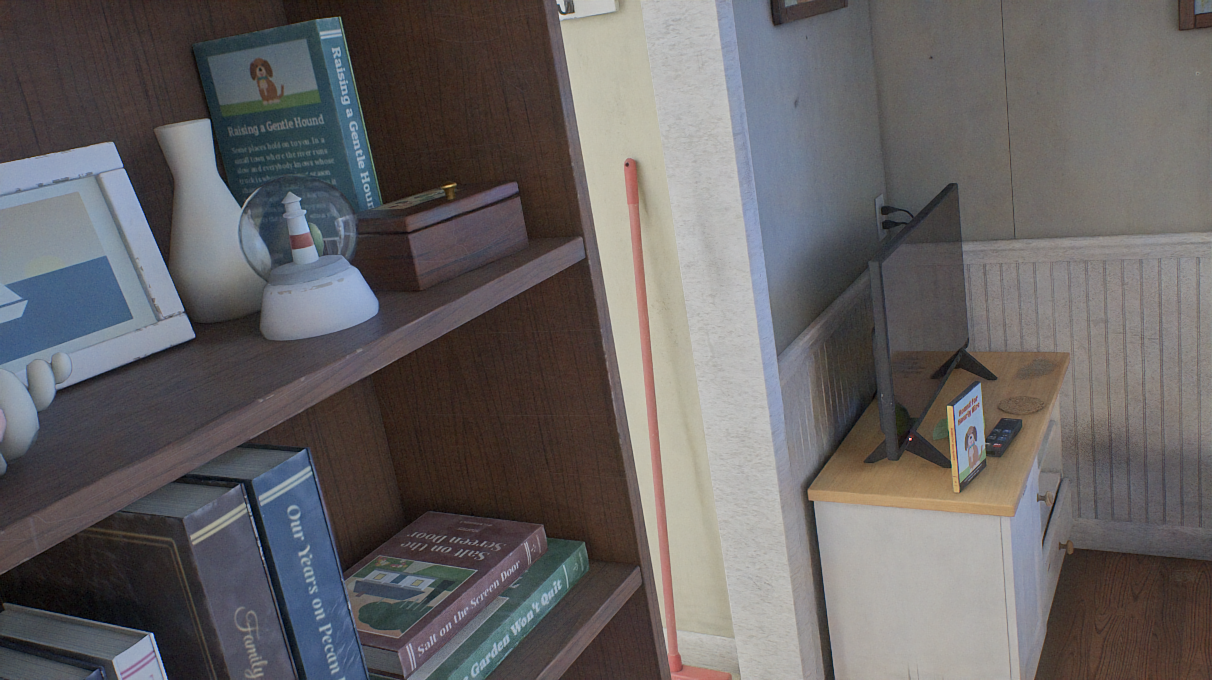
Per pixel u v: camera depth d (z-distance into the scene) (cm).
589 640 93.6
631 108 231.3
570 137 90.5
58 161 72.8
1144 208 260.9
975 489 214.6
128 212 75.8
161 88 88.9
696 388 246.5
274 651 68.5
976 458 218.8
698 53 196.6
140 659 59.7
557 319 96.9
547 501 104.6
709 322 213.9
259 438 97.8
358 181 88.3
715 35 194.0
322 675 71.7
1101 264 269.1
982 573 214.9
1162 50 248.3
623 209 240.4
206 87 91.6
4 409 54.5
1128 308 269.5
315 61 85.4
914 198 286.8
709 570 261.7
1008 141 270.8
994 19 263.2
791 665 231.7
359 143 88.4
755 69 210.4
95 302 73.7
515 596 93.9
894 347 216.7
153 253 76.7
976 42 266.9
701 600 266.0
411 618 87.8
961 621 220.6
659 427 255.1
